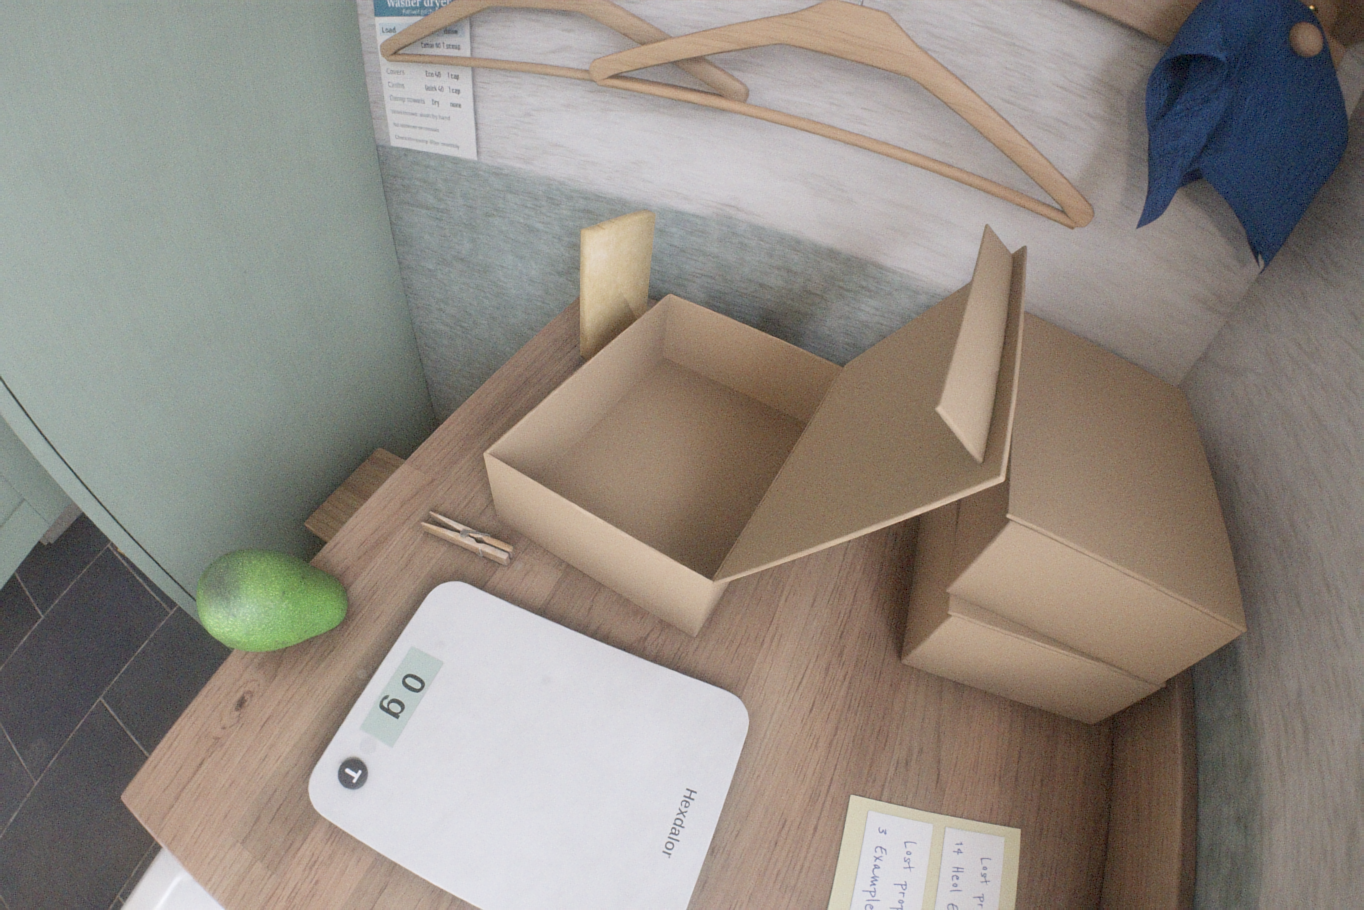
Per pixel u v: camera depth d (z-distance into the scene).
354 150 0.621
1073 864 0.275
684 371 0.542
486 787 0.278
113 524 0.487
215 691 0.299
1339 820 0.135
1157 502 0.280
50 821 0.752
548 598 0.379
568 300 0.709
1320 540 0.220
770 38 0.355
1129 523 0.266
